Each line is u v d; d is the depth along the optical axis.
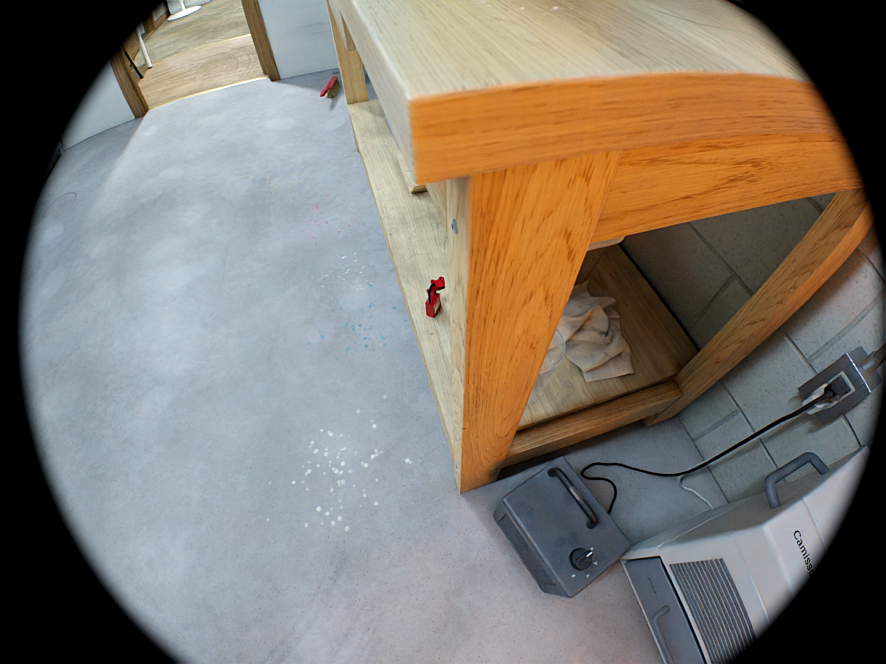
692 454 0.884
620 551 0.582
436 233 1.013
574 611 0.710
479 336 0.302
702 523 0.617
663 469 0.867
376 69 0.167
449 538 0.796
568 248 0.245
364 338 1.085
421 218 1.048
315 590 0.735
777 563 0.343
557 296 0.289
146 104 2.016
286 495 0.845
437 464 0.885
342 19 0.460
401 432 0.929
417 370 1.025
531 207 0.206
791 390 0.606
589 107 0.140
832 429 0.532
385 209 1.072
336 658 0.664
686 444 0.899
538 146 0.148
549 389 0.755
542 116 0.138
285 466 0.882
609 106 0.142
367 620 0.706
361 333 1.095
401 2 0.188
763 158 0.233
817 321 0.532
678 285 0.830
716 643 0.453
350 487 0.856
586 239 0.244
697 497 0.827
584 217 0.226
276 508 0.828
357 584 0.744
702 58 0.146
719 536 0.440
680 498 0.828
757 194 0.265
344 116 1.826
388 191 1.118
